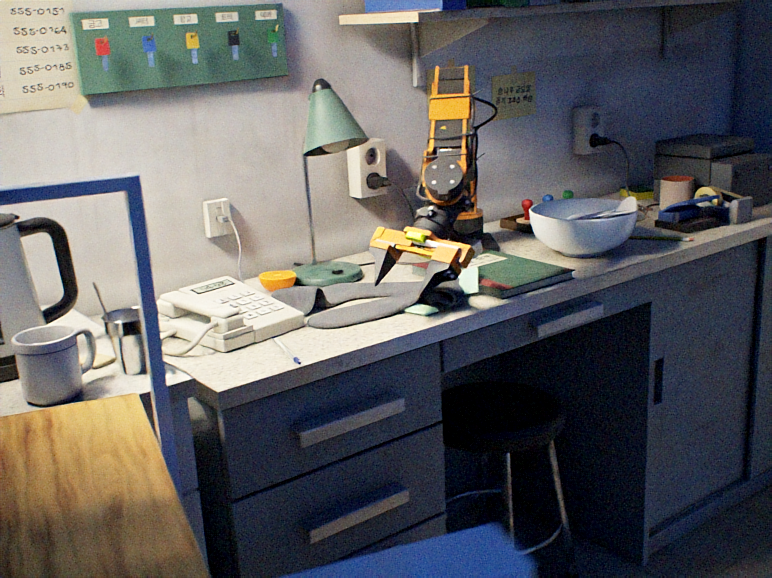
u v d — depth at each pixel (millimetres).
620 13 2472
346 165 2038
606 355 2144
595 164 2533
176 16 1724
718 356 2263
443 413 1999
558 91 2390
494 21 2212
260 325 1566
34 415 1085
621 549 2243
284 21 1877
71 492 902
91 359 1313
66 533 829
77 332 1286
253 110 1875
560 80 2386
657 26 2573
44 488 912
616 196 2555
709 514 2376
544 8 1939
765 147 2810
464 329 1644
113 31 1660
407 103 2105
